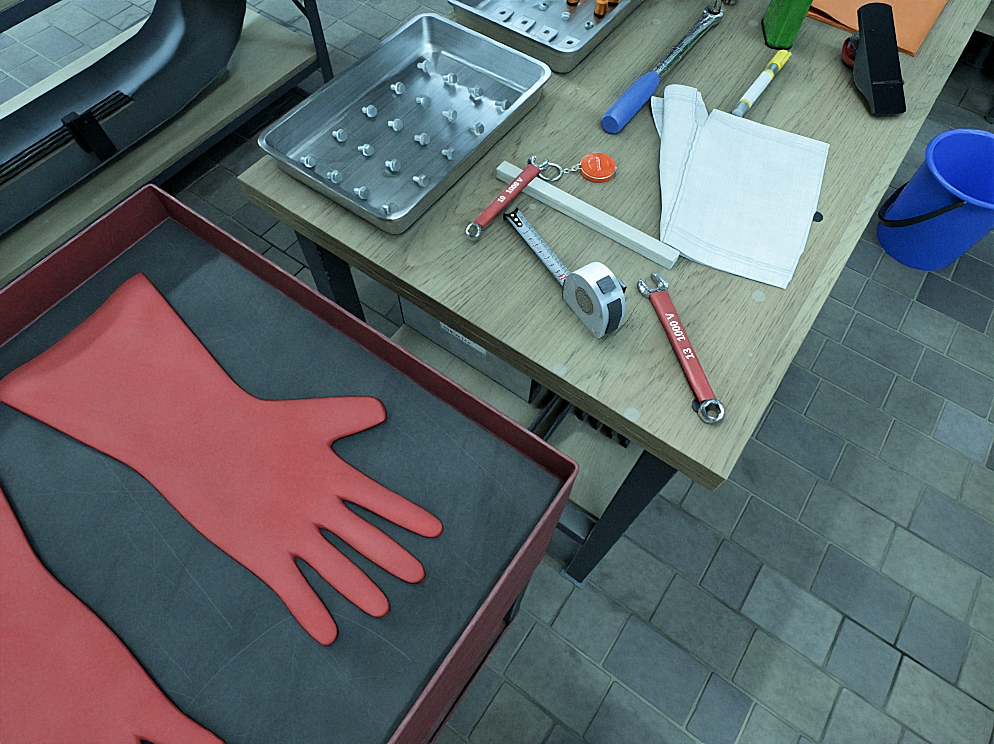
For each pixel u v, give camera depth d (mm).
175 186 1747
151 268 536
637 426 539
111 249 534
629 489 731
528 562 493
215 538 417
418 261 621
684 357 559
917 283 1621
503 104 717
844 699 1148
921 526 1307
